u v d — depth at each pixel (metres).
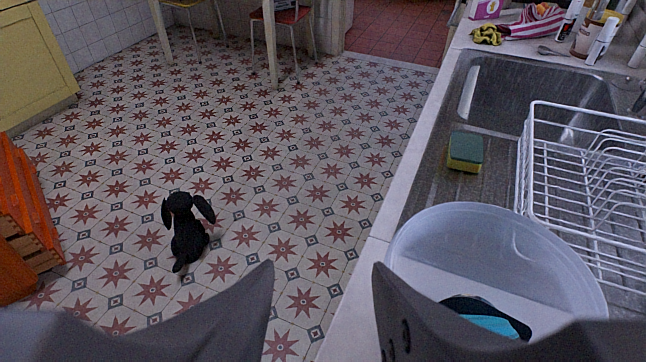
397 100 2.695
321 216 1.854
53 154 2.177
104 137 2.308
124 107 2.565
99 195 1.936
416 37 3.567
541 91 1.157
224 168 2.110
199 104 2.610
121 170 2.083
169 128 2.390
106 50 3.112
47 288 1.536
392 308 0.109
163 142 2.280
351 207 1.903
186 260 1.609
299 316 1.464
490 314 0.415
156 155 2.186
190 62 3.092
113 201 1.906
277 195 1.958
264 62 3.115
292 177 2.064
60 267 1.611
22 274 1.433
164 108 2.564
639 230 0.616
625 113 0.922
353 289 0.551
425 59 3.210
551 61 1.142
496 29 1.247
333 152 2.235
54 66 2.362
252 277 0.117
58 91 2.421
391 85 2.859
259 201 1.924
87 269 1.606
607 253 0.613
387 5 4.246
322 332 1.418
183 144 2.268
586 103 1.111
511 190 0.720
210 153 2.208
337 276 1.601
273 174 2.080
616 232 0.643
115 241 1.719
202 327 0.076
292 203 1.917
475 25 1.356
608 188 0.729
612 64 1.133
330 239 1.748
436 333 0.075
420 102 2.680
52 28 2.673
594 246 0.595
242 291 0.103
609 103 0.980
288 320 1.451
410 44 3.442
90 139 2.290
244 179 2.045
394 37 3.558
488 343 0.066
